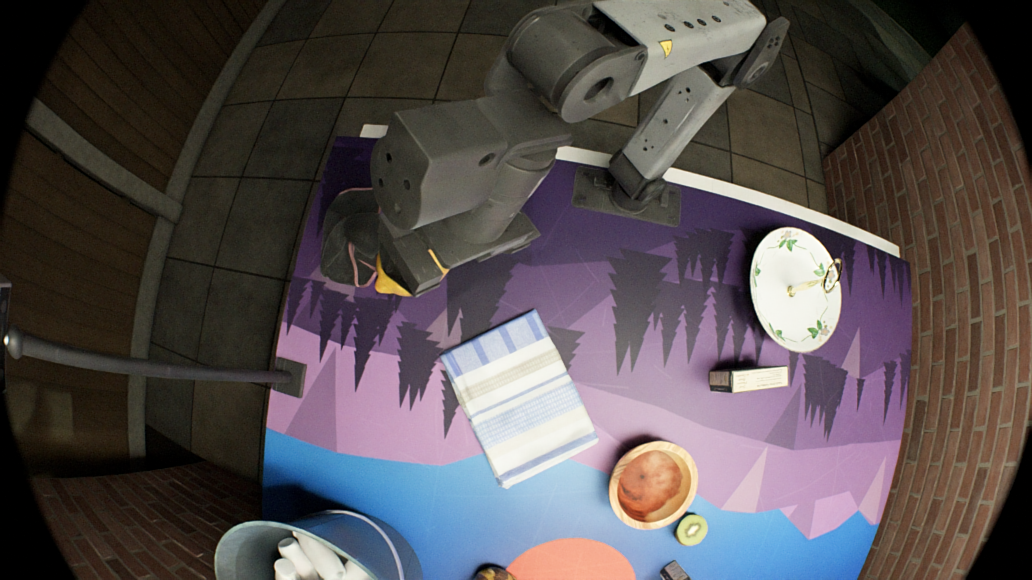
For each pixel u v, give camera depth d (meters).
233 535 0.387
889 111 1.069
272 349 1.533
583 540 0.608
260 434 1.468
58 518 0.252
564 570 0.598
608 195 0.700
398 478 0.626
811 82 1.805
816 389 0.649
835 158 1.568
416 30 1.815
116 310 1.246
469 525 0.613
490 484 0.626
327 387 0.651
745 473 0.624
